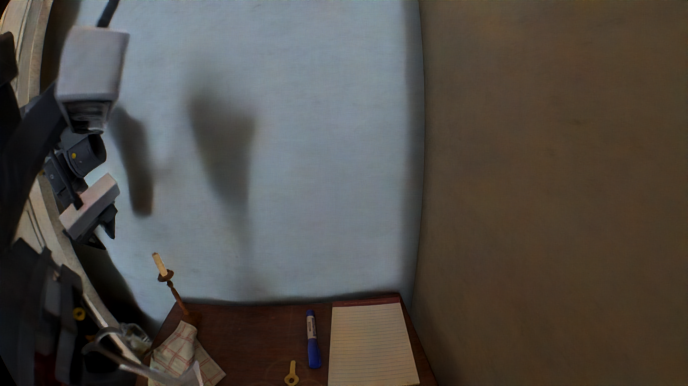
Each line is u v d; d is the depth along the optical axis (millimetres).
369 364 310
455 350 295
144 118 305
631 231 68
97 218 192
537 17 113
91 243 185
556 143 132
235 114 338
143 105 297
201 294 447
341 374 293
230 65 309
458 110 272
